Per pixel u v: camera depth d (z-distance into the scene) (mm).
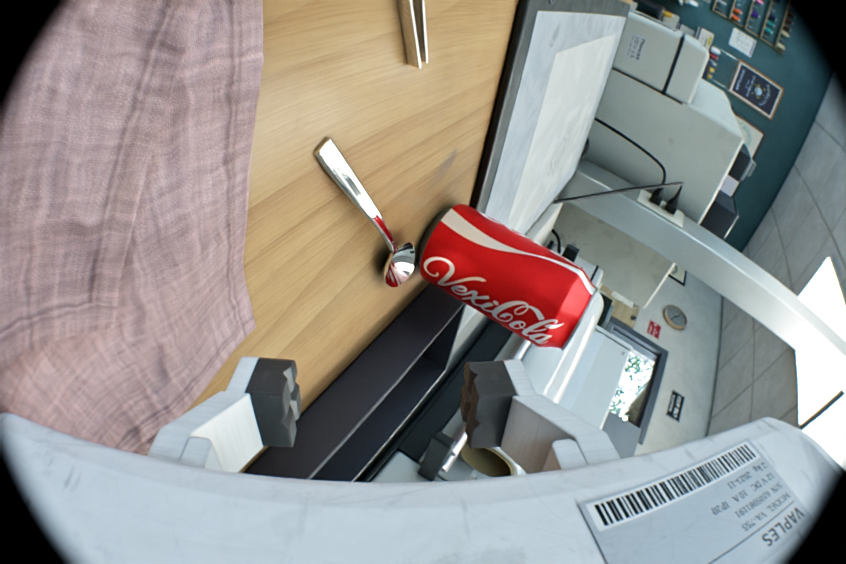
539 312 254
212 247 116
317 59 125
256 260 155
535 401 91
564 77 360
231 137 100
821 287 1838
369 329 291
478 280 269
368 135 176
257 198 138
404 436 560
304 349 224
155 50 65
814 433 1308
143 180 81
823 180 2188
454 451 442
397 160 208
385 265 240
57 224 63
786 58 2416
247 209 126
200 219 105
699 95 772
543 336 259
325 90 138
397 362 296
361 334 284
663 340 3457
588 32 358
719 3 2594
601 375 674
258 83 95
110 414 105
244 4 77
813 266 2081
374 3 129
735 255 717
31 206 54
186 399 136
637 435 2658
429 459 467
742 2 2406
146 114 72
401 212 243
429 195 263
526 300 256
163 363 119
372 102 165
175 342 120
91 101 57
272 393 88
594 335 736
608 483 58
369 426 377
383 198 216
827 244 1929
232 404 82
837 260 1726
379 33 142
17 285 57
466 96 233
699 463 59
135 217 85
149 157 79
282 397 89
